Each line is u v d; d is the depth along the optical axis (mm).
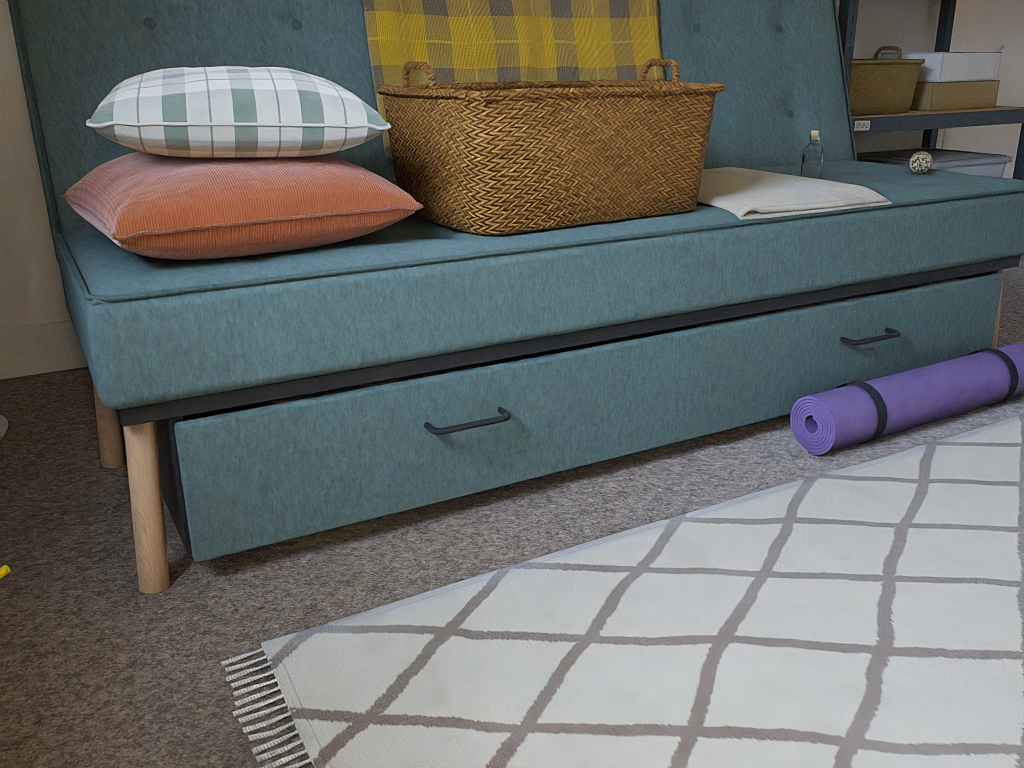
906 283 1762
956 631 1118
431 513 1429
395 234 1373
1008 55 3376
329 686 1030
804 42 2166
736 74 2070
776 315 1610
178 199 1093
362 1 1671
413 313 1250
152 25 1519
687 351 1526
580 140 1331
